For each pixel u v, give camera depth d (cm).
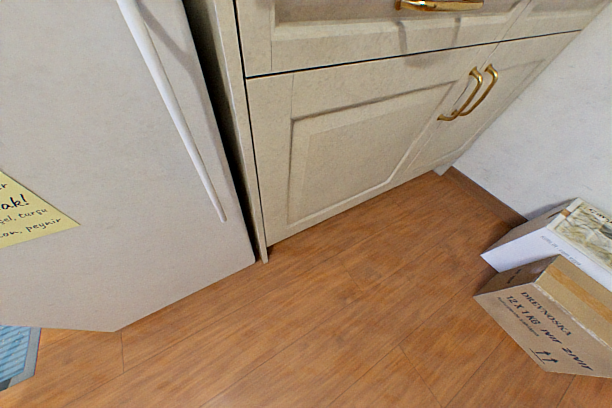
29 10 15.1
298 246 89.3
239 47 23.9
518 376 67.4
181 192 34.9
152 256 44.0
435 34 36.3
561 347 62.2
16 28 15.3
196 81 23.8
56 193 25.2
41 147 21.2
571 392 65.9
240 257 67.6
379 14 29.0
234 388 60.2
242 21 21.4
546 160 86.5
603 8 62.7
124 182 28.5
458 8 28.7
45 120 19.9
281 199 52.2
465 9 29.5
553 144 83.2
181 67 22.1
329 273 83.1
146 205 33.3
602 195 77.3
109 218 31.6
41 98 18.7
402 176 88.0
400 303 78.3
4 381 57.0
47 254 30.9
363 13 27.6
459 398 62.8
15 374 57.9
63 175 24.1
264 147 36.1
